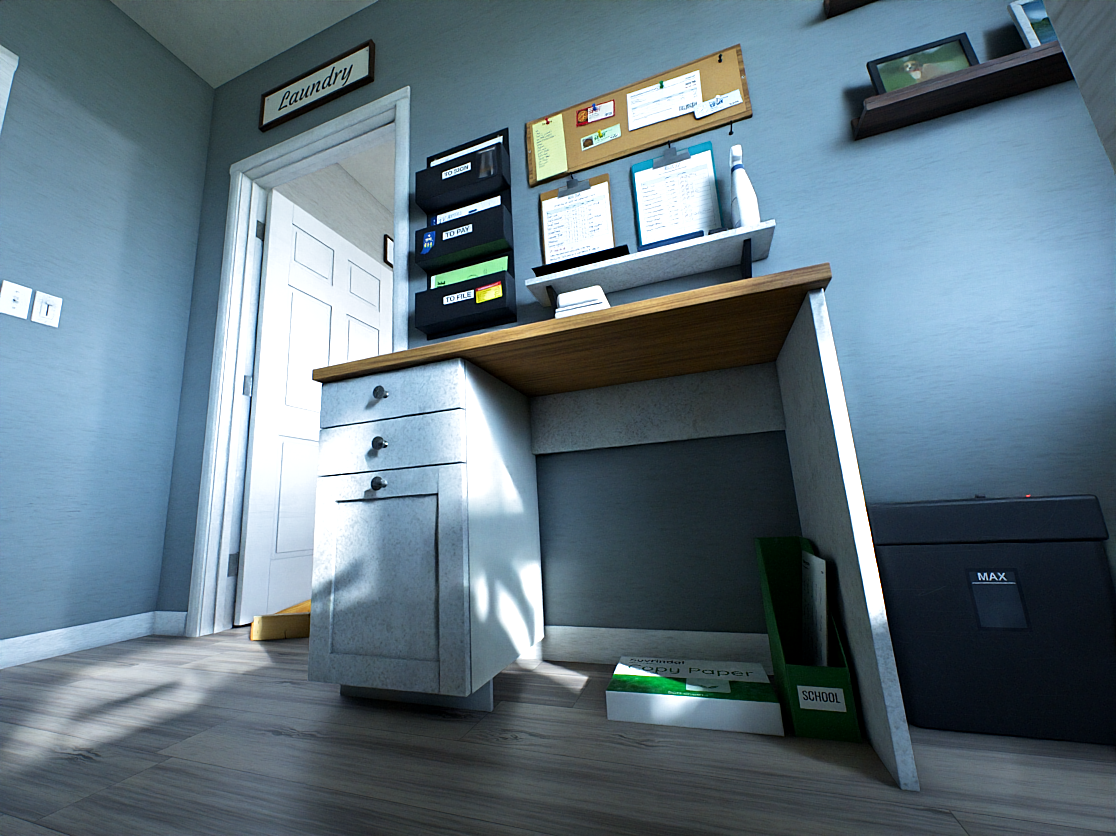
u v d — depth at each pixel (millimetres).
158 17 1975
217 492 1813
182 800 656
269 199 2186
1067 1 171
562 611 1225
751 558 1085
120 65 1911
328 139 1930
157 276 1950
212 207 2134
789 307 803
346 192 2859
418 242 1536
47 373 1581
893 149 1126
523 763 707
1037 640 717
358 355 2588
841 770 646
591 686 1007
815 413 789
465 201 1579
